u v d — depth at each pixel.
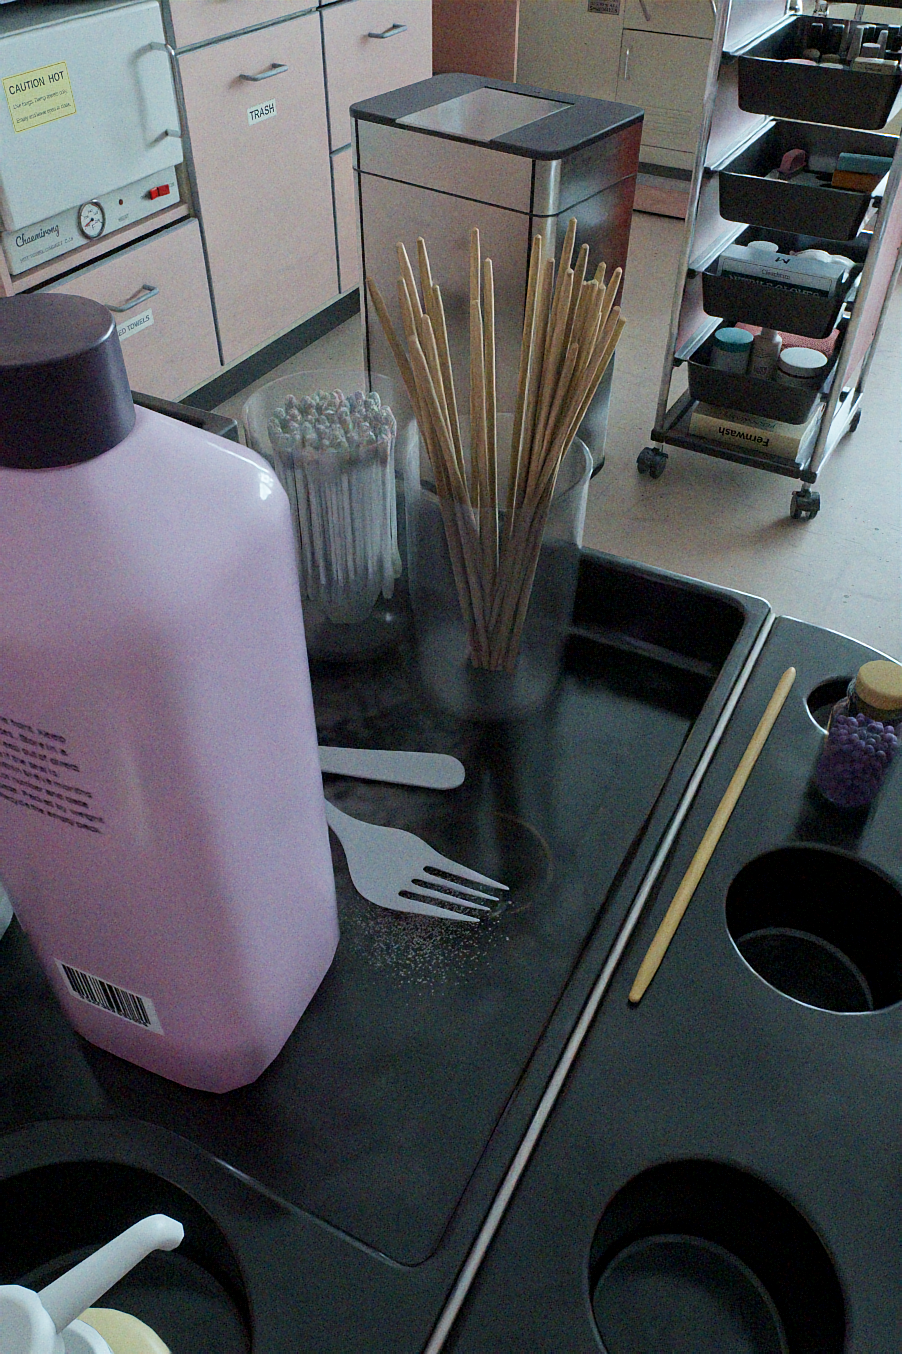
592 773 0.384
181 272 1.985
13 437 0.179
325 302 2.455
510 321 1.724
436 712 0.407
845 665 0.375
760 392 1.920
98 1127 0.251
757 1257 0.262
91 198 1.733
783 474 1.974
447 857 0.356
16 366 0.171
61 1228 0.266
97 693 0.186
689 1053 0.266
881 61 1.615
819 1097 0.258
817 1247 0.235
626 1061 0.264
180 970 0.248
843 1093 0.258
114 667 0.184
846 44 1.785
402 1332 0.220
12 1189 0.246
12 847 0.237
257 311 2.222
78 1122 0.252
